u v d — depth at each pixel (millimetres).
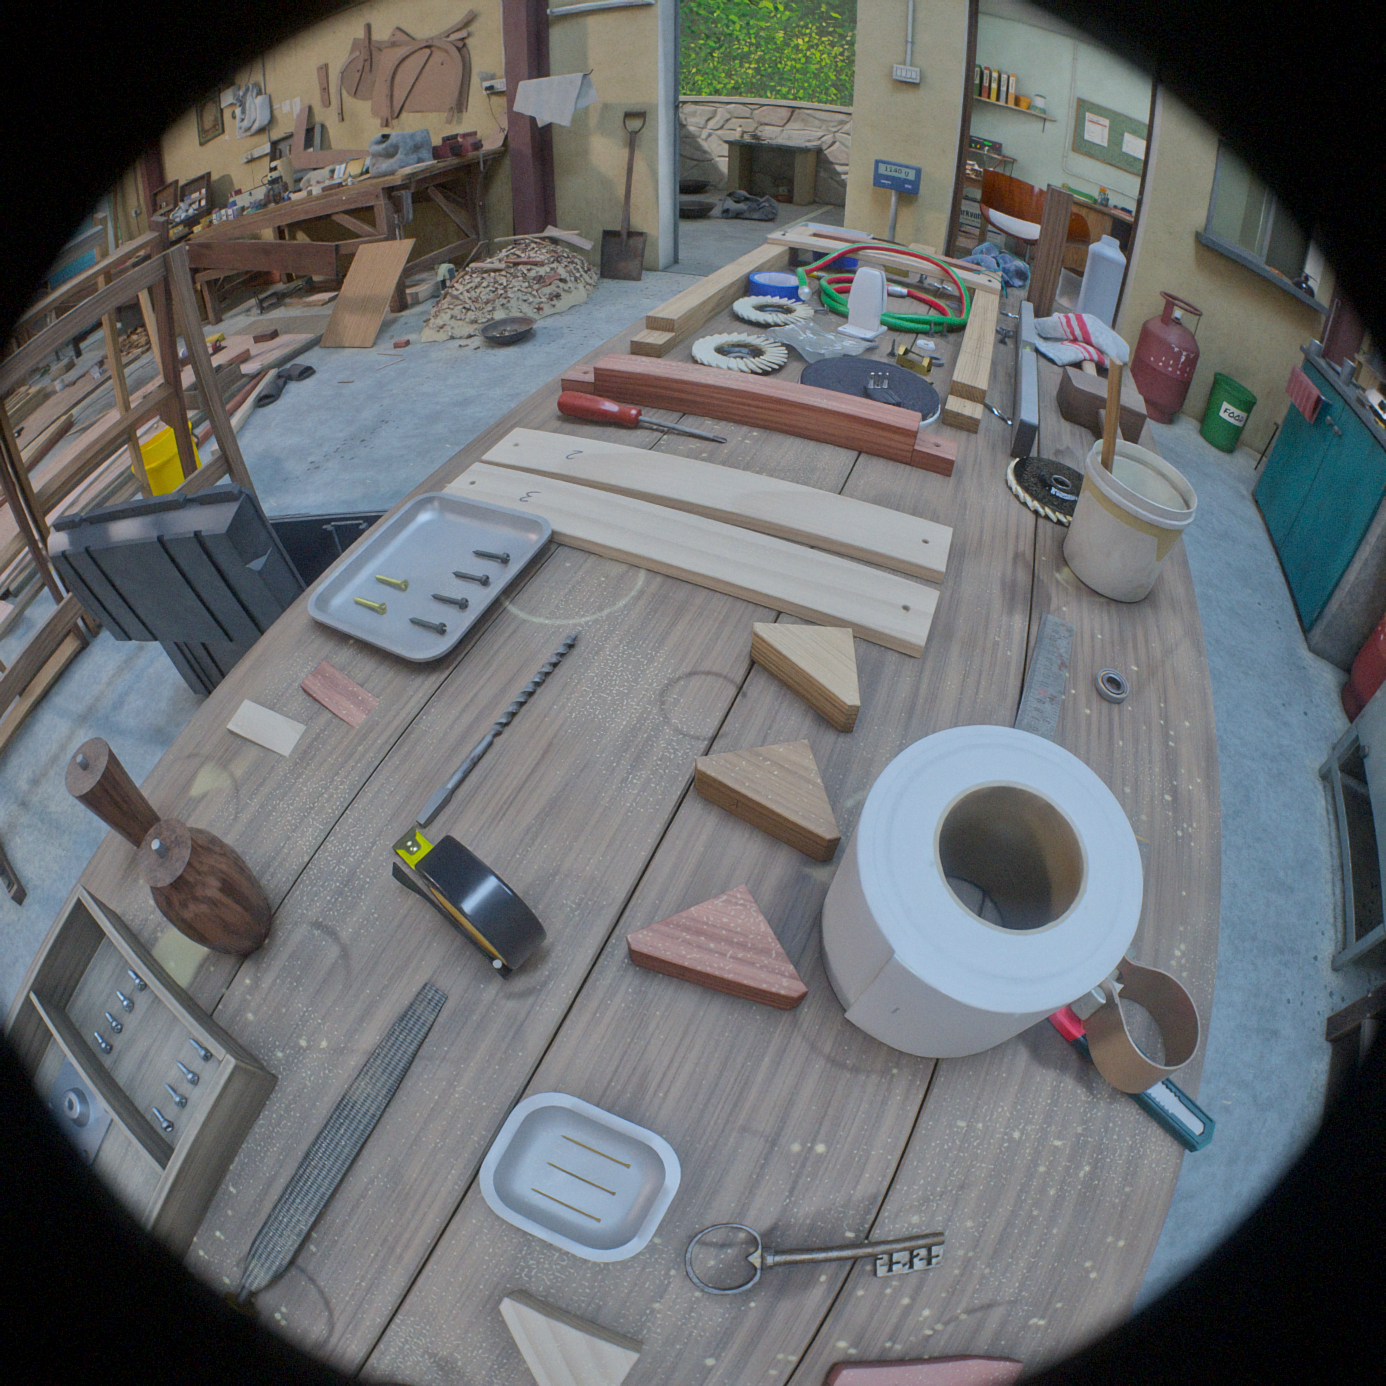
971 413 743
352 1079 314
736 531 588
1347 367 1333
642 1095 322
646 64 2392
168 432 1868
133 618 1026
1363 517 1266
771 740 470
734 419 738
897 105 2186
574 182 3094
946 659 518
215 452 2217
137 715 1404
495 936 322
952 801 316
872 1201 278
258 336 2957
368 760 454
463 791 441
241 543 873
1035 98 3410
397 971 360
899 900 285
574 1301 240
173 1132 260
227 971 345
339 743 463
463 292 2773
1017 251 4525
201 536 850
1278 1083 811
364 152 3102
